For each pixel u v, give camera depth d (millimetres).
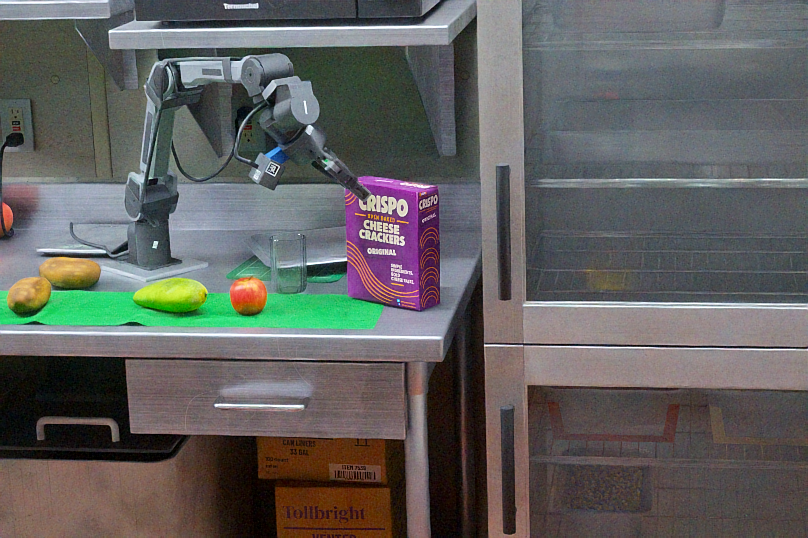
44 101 3685
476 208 3575
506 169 2762
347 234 3085
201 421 2997
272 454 3256
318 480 3250
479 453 3738
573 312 2866
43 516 3158
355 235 3072
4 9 3333
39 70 3669
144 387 2997
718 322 2833
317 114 2920
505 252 2794
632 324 2856
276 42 3126
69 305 3136
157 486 3109
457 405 3632
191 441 3224
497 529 2985
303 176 3641
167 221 3356
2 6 3333
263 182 2963
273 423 2978
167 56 3256
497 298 2879
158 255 3344
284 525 3255
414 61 3204
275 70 2947
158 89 3168
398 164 3603
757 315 2820
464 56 3525
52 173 3724
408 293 3026
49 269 3236
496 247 2857
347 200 3067
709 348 2847
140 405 3007
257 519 3859
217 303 3120
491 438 2944
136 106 3657
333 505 3234
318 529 3249
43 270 3242
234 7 3130
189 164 3672
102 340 2973
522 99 2792
